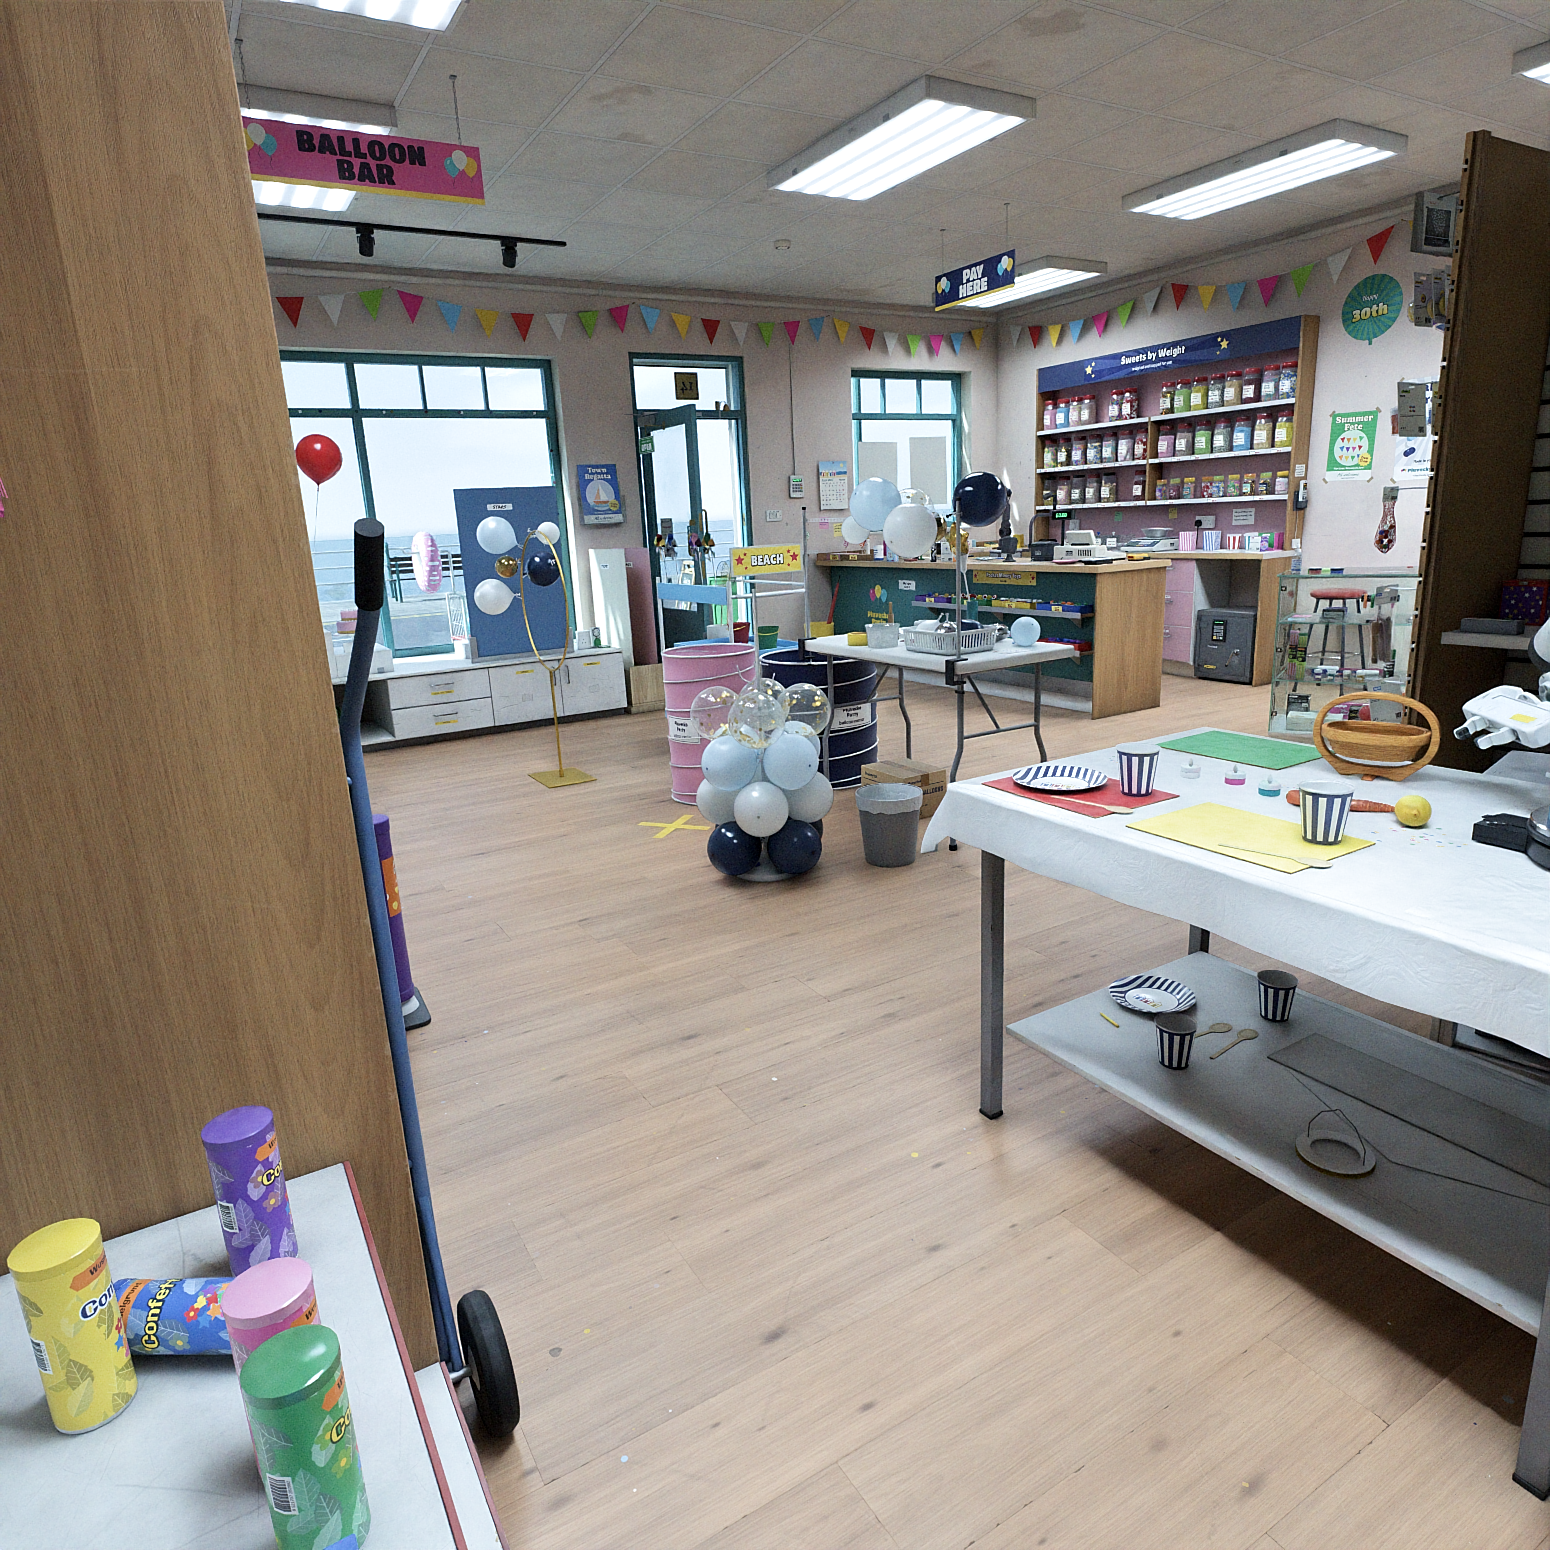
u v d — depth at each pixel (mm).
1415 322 2939
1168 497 7687
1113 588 5979
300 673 976
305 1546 641
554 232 5827
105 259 840
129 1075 967
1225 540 7337
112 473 870
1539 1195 1558
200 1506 705
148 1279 851
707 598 5370
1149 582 6130
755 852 3606
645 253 6379
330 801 1013
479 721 6466
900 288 7754
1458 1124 1732
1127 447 7794
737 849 3569
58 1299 739
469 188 3867
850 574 8242
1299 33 3764
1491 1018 1220
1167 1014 1984
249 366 907
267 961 1011
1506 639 2864
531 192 5114
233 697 951
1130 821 1743
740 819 3513
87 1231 766
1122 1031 2099
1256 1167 1655
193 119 852
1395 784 1880
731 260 6659
